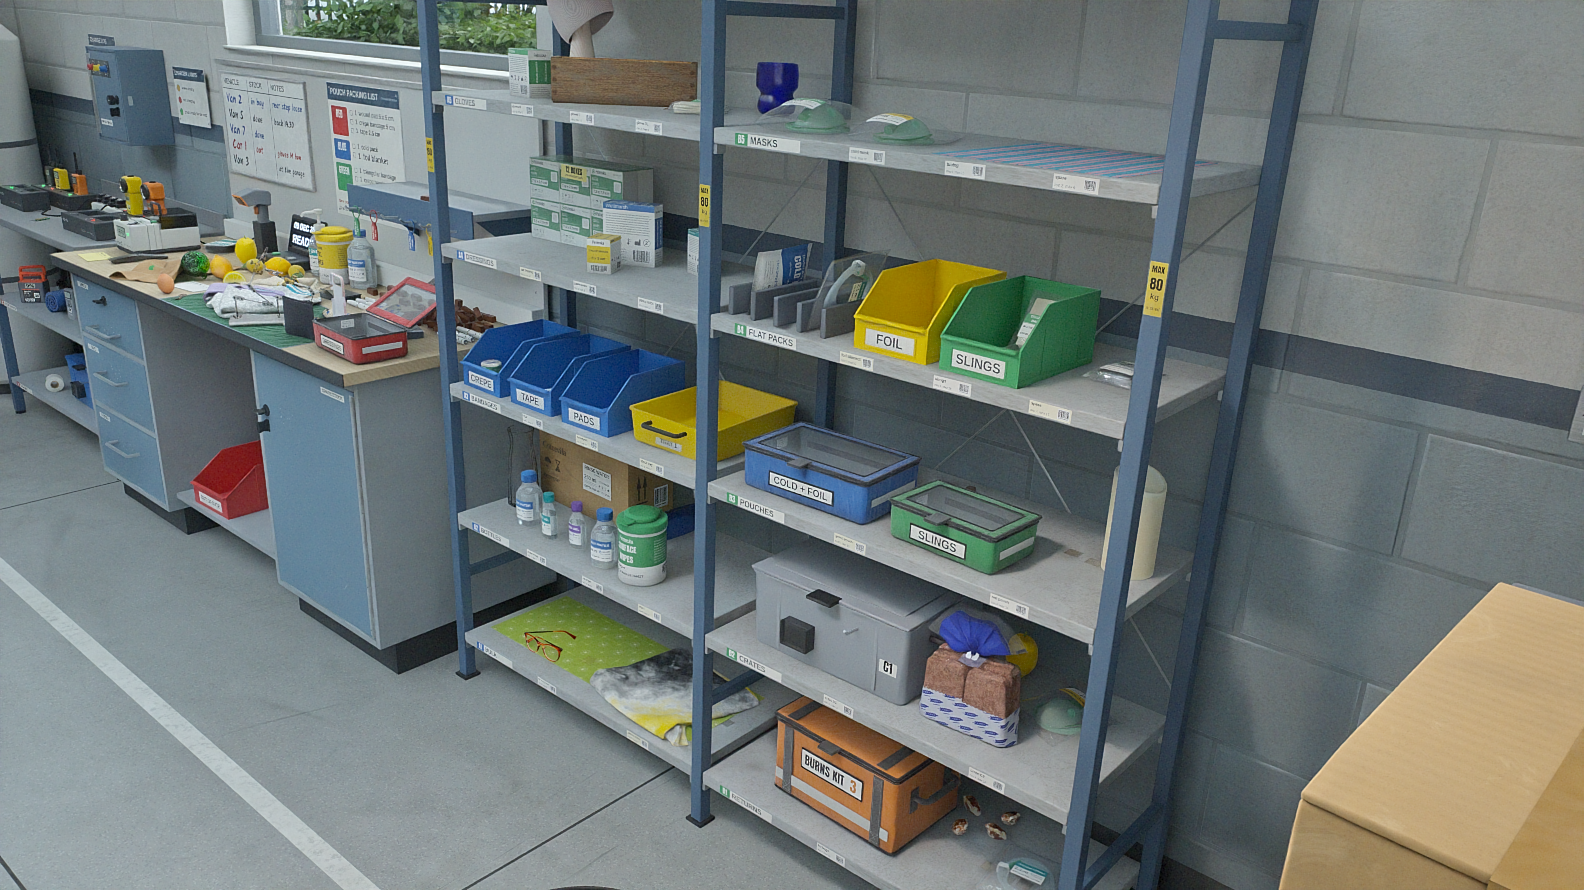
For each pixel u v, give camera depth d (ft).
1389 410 6.208
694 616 8.122
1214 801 7.432
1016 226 7.386
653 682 9.533
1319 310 6.319
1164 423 7.048
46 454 14.878
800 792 8.151
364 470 9.575
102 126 14.840
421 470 9.988
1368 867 1.058
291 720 9.681
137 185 14.135
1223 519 6.817
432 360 9.714
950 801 8.091
